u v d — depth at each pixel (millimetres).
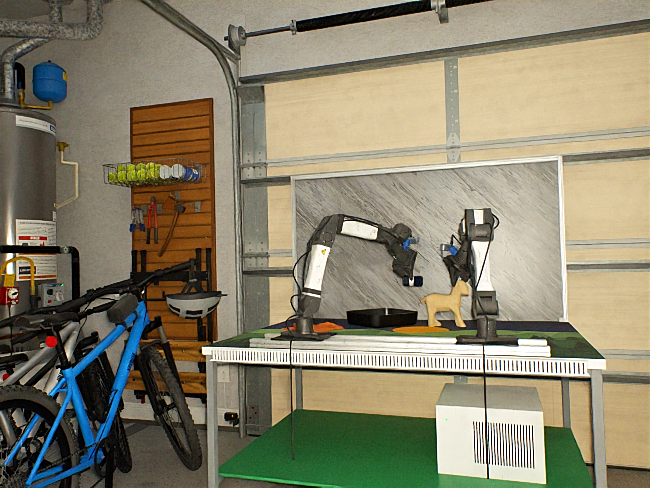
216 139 3405
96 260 3668
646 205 2620
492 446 1988
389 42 3076
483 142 2847
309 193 3016
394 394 2976
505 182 2697
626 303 2638
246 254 3239
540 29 2832
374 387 3011
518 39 2748
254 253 3222
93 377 2559
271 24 3304
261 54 3320
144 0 2444
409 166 2962
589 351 1796
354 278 2927
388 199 2877
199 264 3369
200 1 3459
